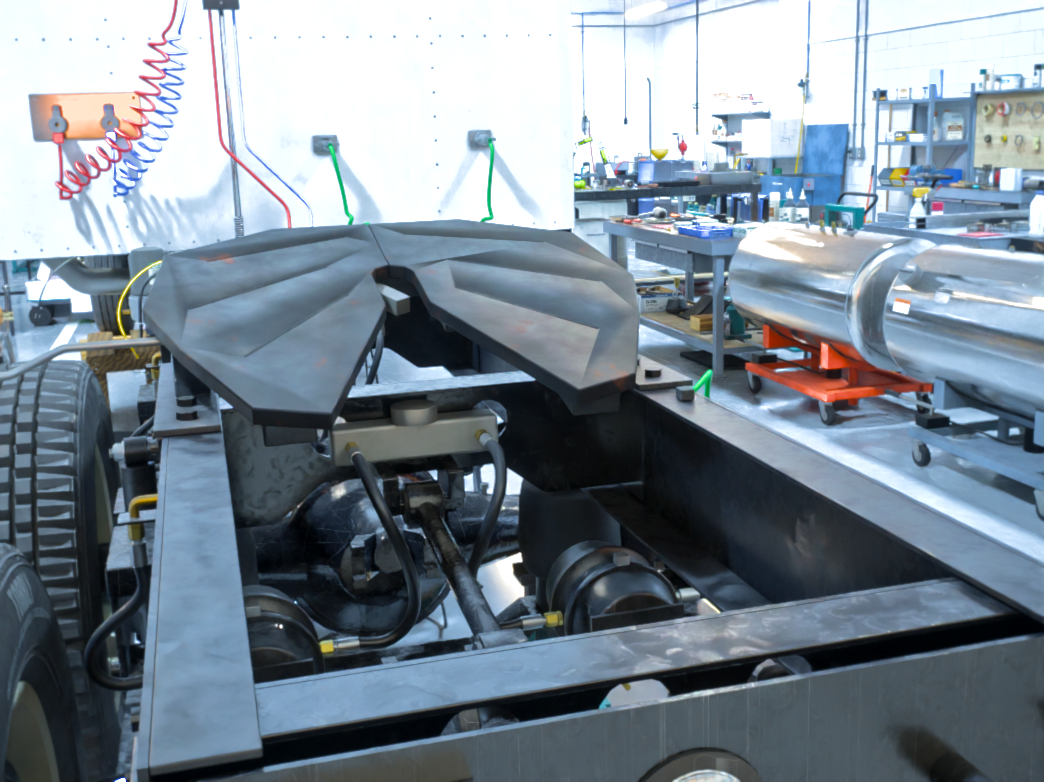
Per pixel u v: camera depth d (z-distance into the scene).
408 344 3.468
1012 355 4.442
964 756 1.025
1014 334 4.431
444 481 2.119
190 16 4.244
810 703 0.967
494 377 2.156
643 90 18.032
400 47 4.474
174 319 1.954
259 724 0.907
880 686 0.984
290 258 2.245
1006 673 1.019
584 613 2.010
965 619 1.057
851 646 1.127
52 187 4.230
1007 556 1.172
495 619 1.675
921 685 0.996
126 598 2.155
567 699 1.051
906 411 6.126
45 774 1.738
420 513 2.038
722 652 1.005
